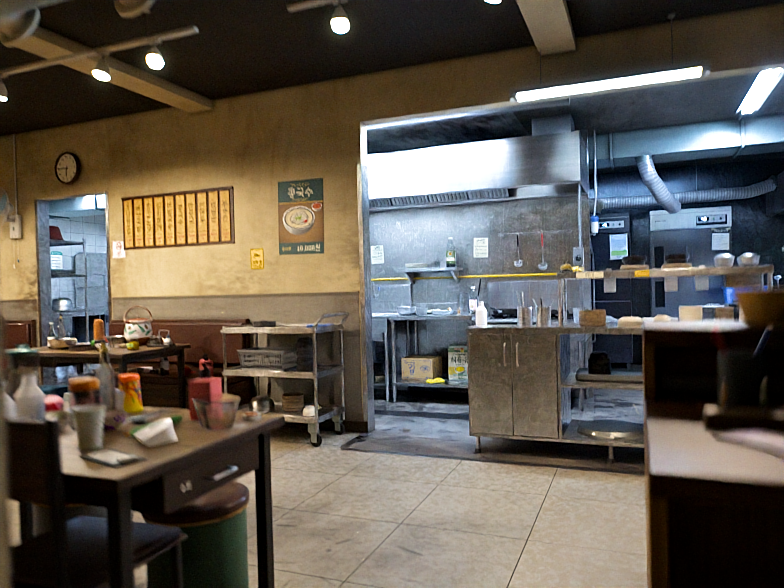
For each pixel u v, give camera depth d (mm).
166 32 3453
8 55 4123
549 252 6024
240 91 4990
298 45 4082
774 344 982
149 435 1629
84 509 2127
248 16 3632
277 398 5021
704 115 5499
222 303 5206
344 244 4763
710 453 732
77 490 1446
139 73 4426
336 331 4803
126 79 4417
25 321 6032
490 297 6205
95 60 4066
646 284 8147
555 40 3911
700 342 1021
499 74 4281
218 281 5220
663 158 6100
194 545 1913
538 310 3915
